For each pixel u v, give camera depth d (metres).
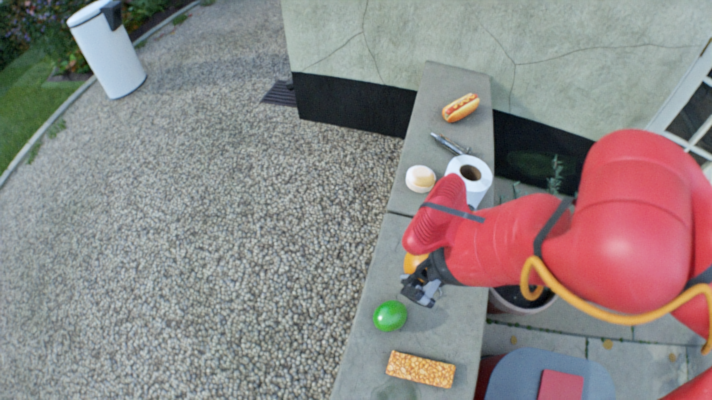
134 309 0.922
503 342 0.996
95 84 1.874
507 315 1.055
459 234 0.258
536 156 1.264
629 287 0.097
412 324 0.527
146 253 1.060
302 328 0.938
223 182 1.276
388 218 0.657
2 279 0.884
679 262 0.084
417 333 0.517
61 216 1.135
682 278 0.084
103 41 1.347
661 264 0.086
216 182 1.275
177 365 0.827
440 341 0.508
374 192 1.259
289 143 1.415
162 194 1.232
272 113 1.545
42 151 1.426
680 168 0.100
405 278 0.397
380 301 0.552
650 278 0.089
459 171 0.641
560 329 1.009
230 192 1.245
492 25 0.869
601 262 0.107
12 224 1.079
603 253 0.106
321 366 0.869
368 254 1.099
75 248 1.042
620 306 0.106
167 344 0.865
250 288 1.009
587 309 0.123
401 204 0.678
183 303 0.957
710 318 0.088
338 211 1.203
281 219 1.175
